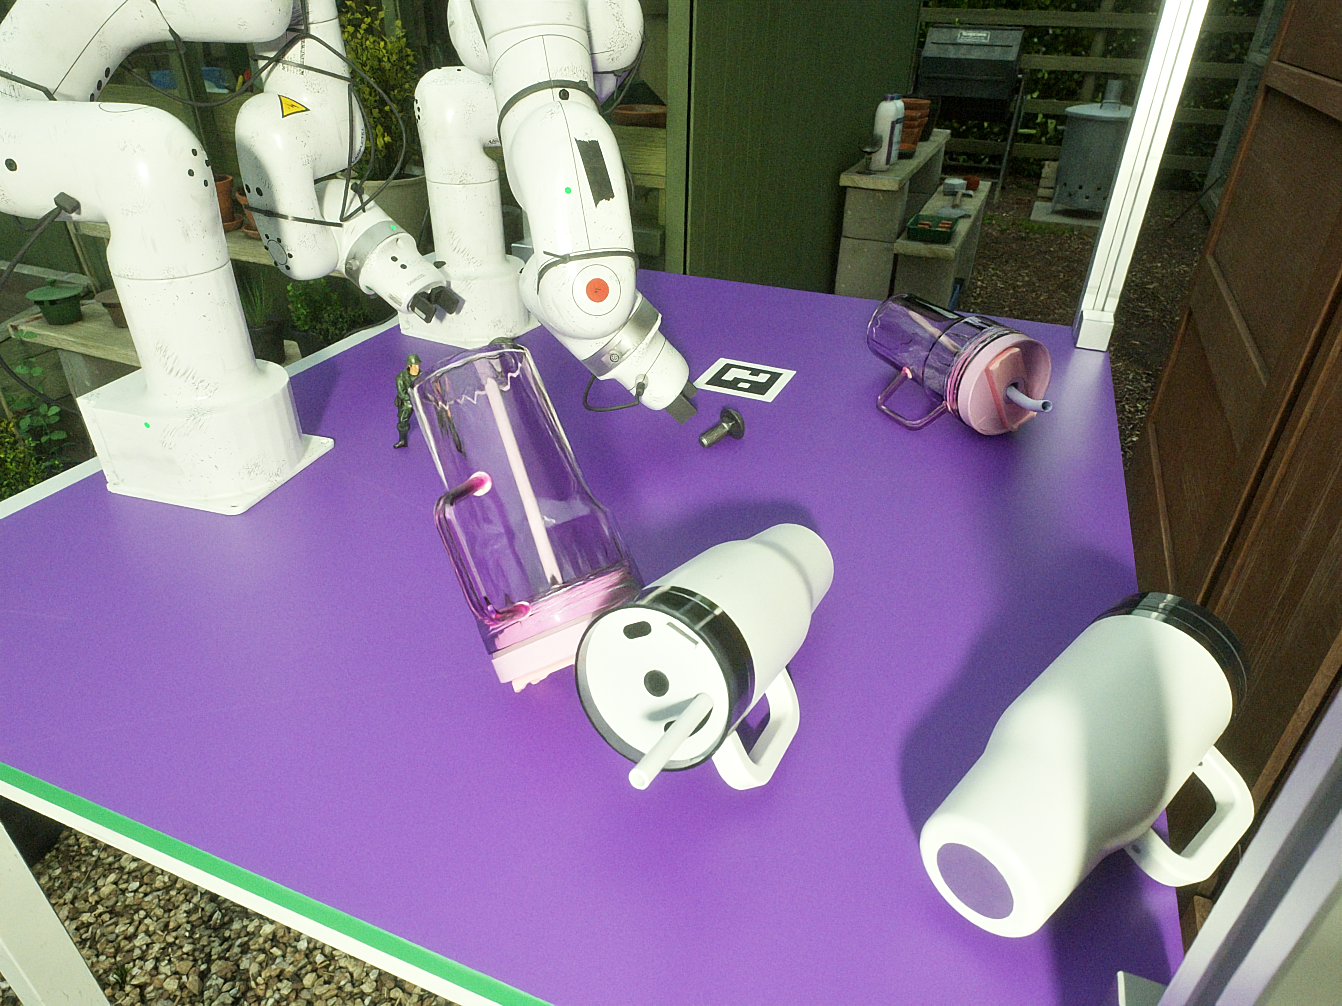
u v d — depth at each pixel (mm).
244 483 677
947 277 3196
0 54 600
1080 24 5905
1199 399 1783
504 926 377
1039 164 6820
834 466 748
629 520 666
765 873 402
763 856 410
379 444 767
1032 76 6477
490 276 959
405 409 736
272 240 829
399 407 737
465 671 516
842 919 383
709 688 381
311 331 1896
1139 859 397
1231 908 236
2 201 588
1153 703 397
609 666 404
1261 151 1755
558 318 644
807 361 959
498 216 954
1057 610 578
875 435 802
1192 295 2035
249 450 669
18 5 621
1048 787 363
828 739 475
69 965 732
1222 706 421
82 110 568
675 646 385
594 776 449
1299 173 1453
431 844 412
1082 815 359
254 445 671
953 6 6391
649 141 1850
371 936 382
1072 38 6332
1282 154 1589
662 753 338
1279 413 1215
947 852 365
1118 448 788
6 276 590
